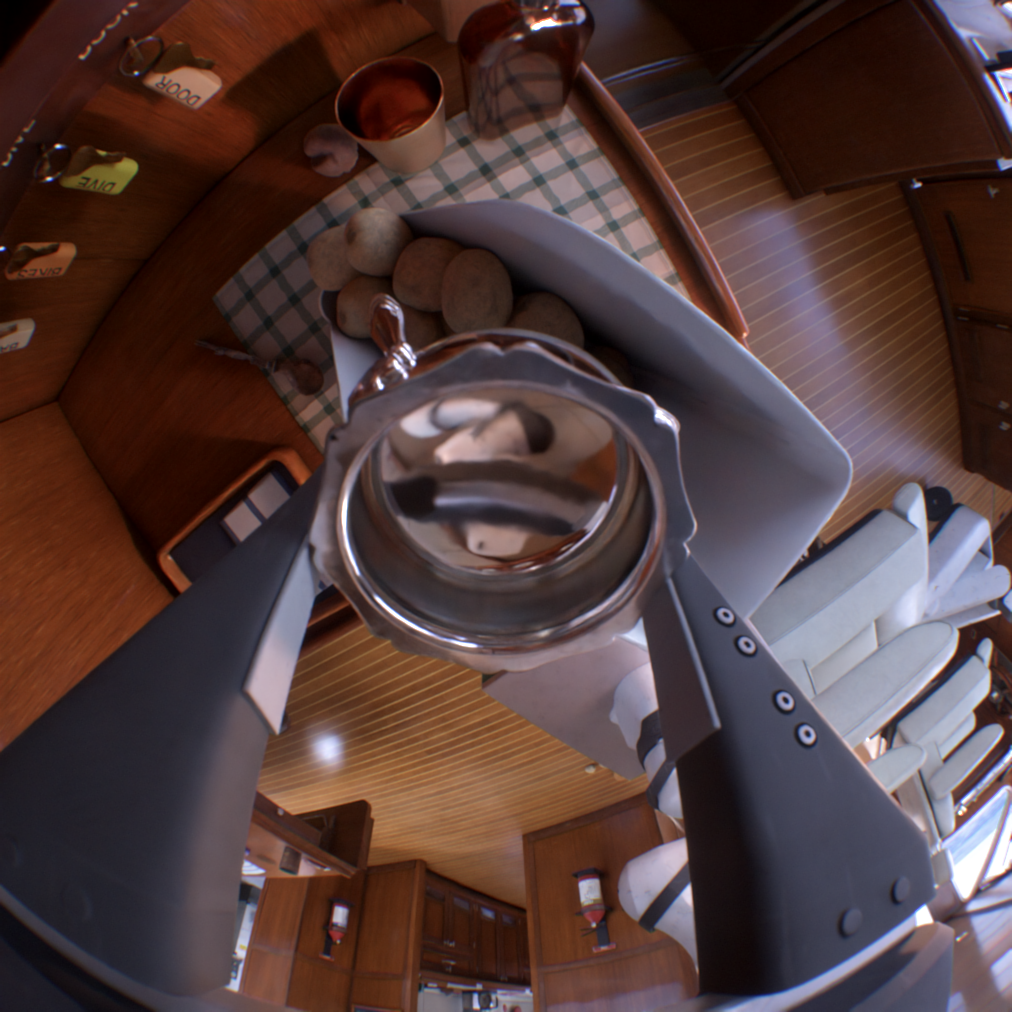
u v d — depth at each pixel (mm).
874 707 562
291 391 410
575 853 2048
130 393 395
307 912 1882
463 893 2608
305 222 344
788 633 868
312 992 1387
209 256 346
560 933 1627
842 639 818
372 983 1624
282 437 430
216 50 145
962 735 1296
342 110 225
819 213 1050
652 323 164
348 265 267
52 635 284
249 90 215
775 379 122
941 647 532
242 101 223
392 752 1938
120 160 151
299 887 2061
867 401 1319
